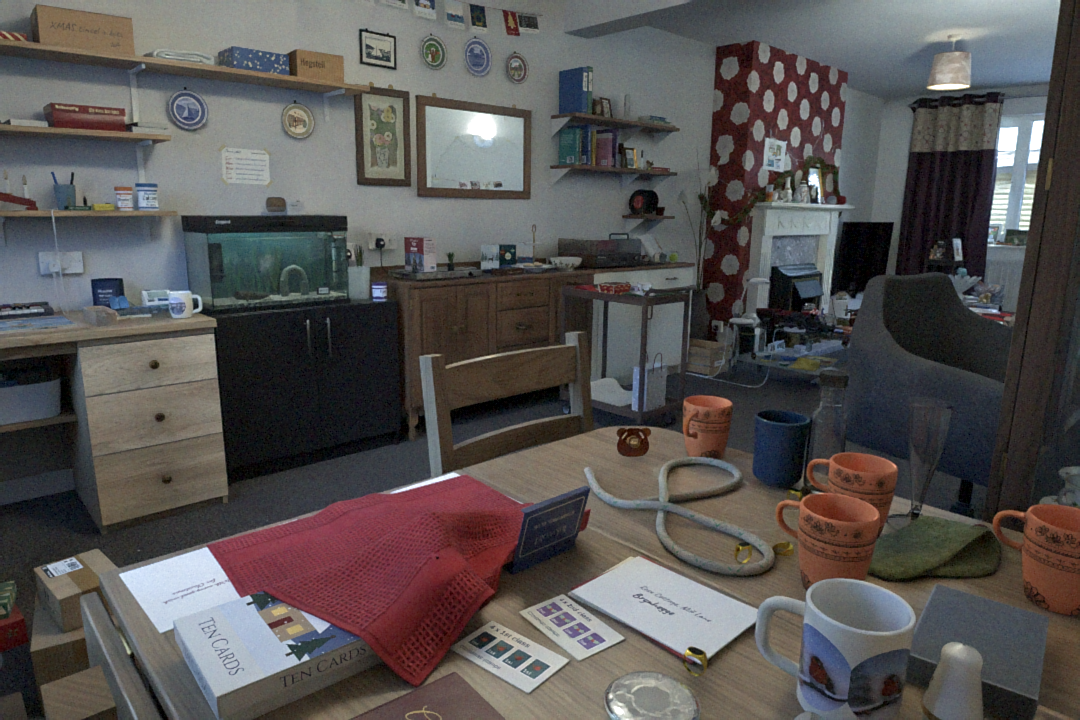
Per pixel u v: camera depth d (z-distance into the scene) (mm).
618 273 4295
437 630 626
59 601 1557
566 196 4433
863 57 5474
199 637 587
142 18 2700
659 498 945
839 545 697
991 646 602
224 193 3025
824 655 531
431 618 629
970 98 6648
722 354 5033
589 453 1162
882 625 571
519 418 3868
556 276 3868
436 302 3355
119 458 2396
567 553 820
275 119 3121
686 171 5238
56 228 2625
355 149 3408
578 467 1097
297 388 2980
